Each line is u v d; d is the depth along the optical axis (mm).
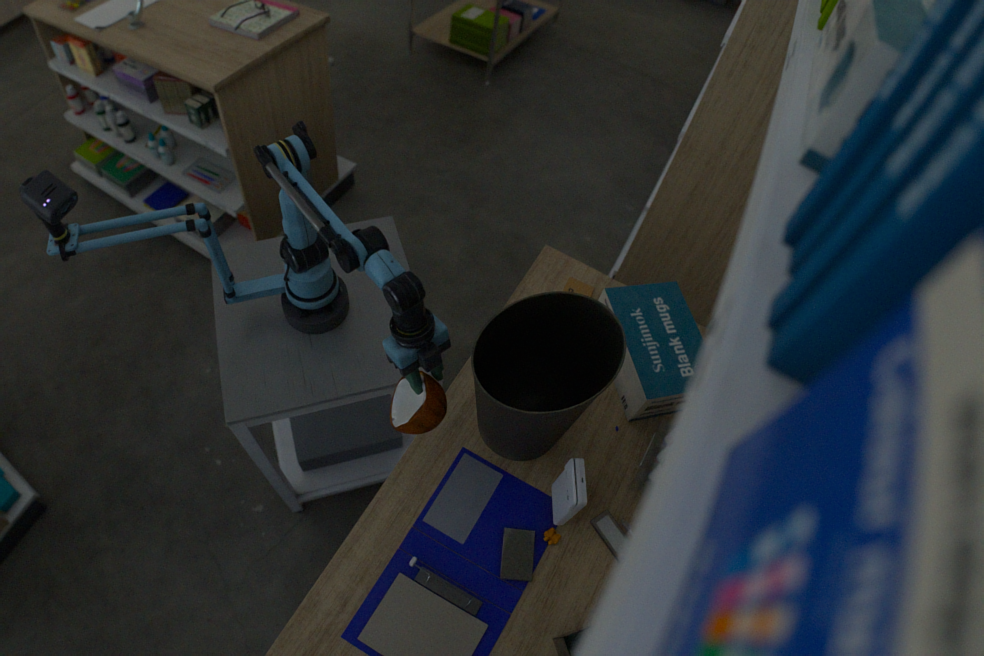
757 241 321
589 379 989
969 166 148
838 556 117
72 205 764
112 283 2189
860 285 205
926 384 115
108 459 1779
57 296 2115
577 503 859
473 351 836
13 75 2982
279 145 881
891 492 110
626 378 1116
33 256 2212
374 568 913
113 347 2025
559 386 1063
